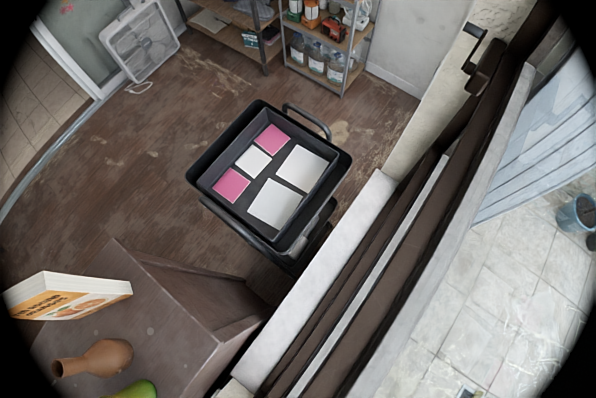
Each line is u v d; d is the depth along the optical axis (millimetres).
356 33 1752
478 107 387
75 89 2265
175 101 2156
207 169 826
